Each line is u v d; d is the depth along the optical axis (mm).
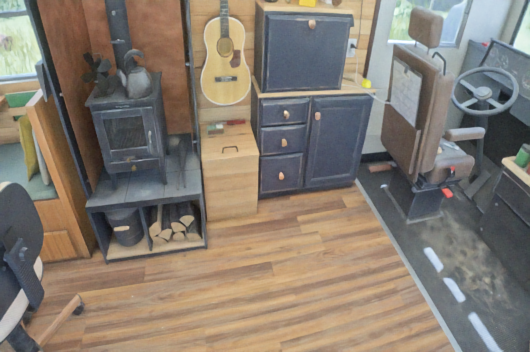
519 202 1729
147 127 1436
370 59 2156
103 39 1597
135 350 1370
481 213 2273
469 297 1696
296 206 2207
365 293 1698
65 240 1604
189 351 1394
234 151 1846
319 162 2147
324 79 1809
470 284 1767
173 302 1577
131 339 1406
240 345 1438
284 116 1833
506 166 1805
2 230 846
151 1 1571
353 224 2106
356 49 2089
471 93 2601
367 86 1969
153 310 1531
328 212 2181
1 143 1738
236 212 2064
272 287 1695
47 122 1328
